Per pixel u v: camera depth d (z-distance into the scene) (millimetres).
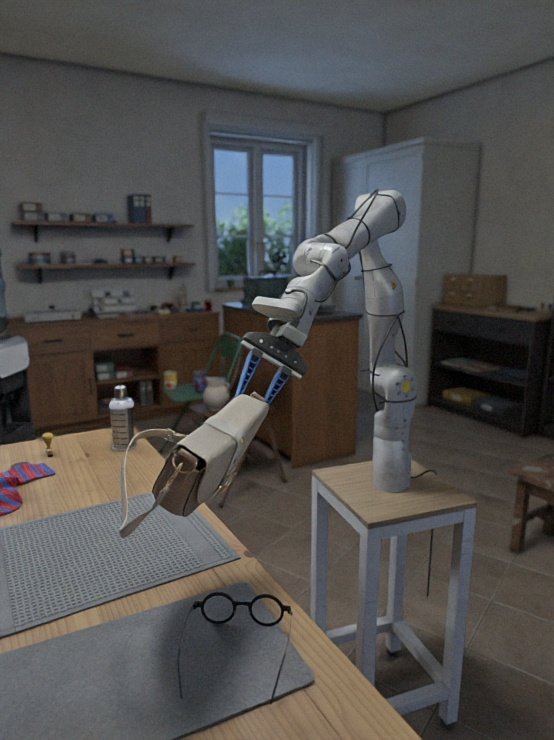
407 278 4317
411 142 4085
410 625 1894
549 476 2206
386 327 1295
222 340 3467
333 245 990
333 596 2051
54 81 3761
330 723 607
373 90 4443
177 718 608
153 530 1017
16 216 3811
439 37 3331
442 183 4152
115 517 1067
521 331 3655
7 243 3817
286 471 3204
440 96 4573
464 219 4345
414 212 4165
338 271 989
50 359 3691
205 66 3851
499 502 2807
